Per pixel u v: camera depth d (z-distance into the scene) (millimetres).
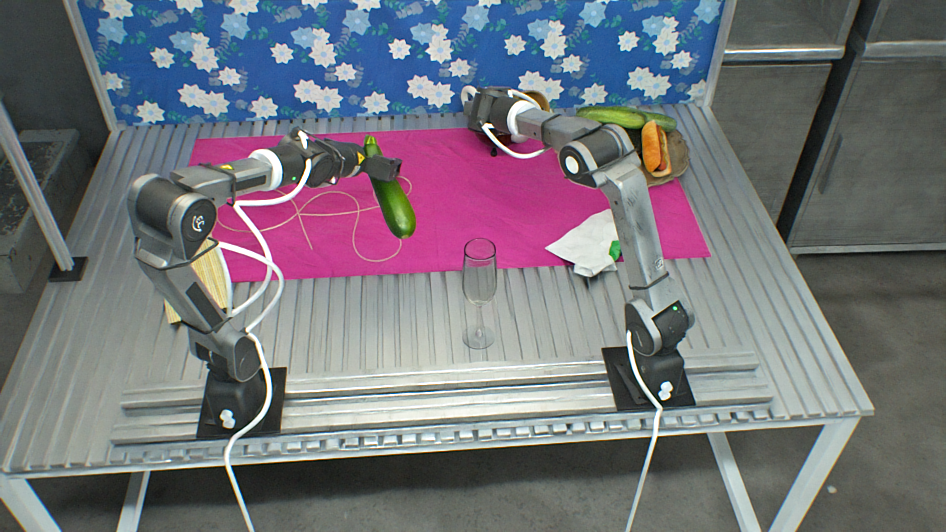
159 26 1761
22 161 1372
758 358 1413
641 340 1218
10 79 2860
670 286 1230
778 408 1335
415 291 1528
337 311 1488
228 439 1264
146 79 1846
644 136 1807
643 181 1157
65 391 1350
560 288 1536
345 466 2173
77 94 2915
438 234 1646
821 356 1418
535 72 1920
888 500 2108
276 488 2122
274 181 1108
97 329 1451
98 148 3079
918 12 2157
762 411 1330
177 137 1892
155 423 1257
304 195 1735
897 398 2351
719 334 1463
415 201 1723
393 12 1785
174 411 1311
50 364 1392
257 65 1846
